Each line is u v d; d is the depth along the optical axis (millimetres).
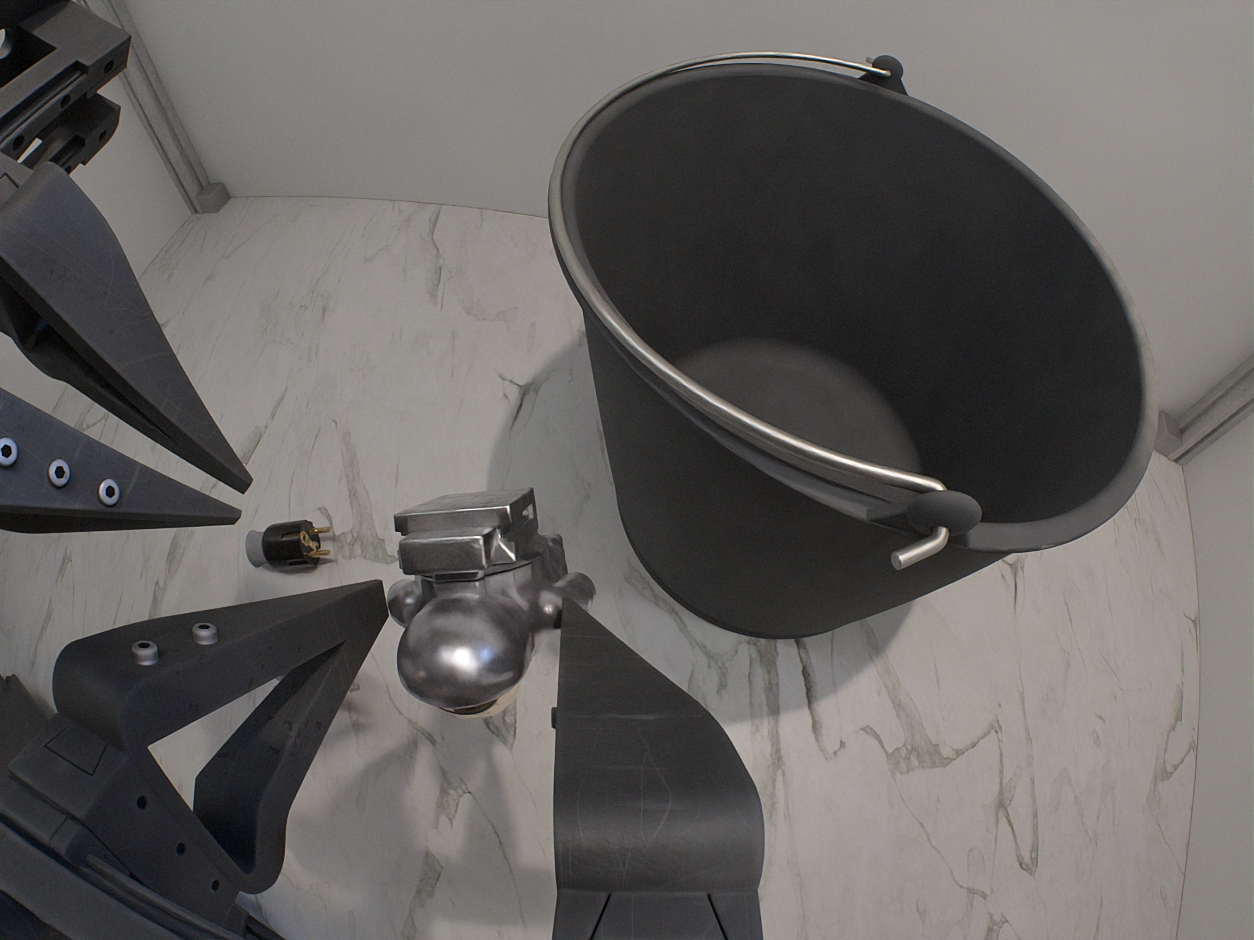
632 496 295
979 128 317
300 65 429
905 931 269
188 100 477
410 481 439
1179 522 408
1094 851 269
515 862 311
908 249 344
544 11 353
